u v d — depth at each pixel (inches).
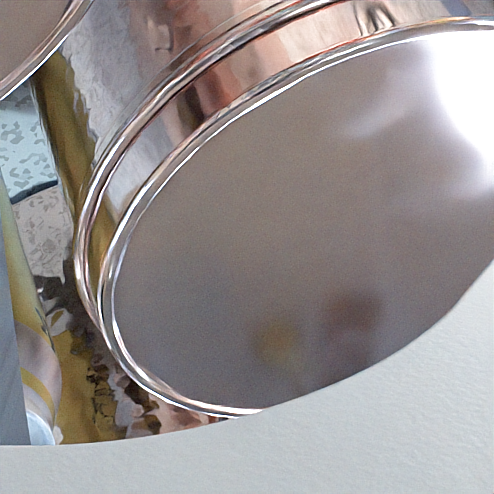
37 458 3.50
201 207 9.74
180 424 13.86
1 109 14.76
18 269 11.35
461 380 3.93
